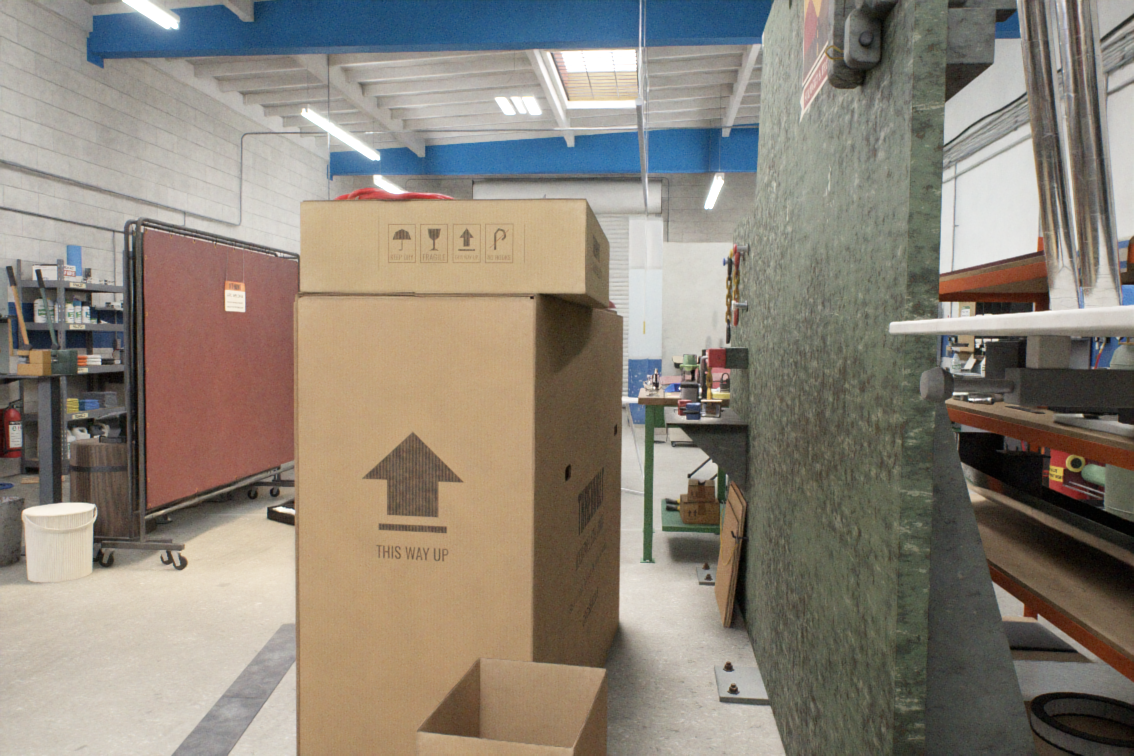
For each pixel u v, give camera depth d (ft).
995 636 5.258
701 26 25.165
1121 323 1.387
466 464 6.259
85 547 14.109
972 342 29.488
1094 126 1.666
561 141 45.377
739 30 25.066
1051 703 8.102
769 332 9.767
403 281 6.319
